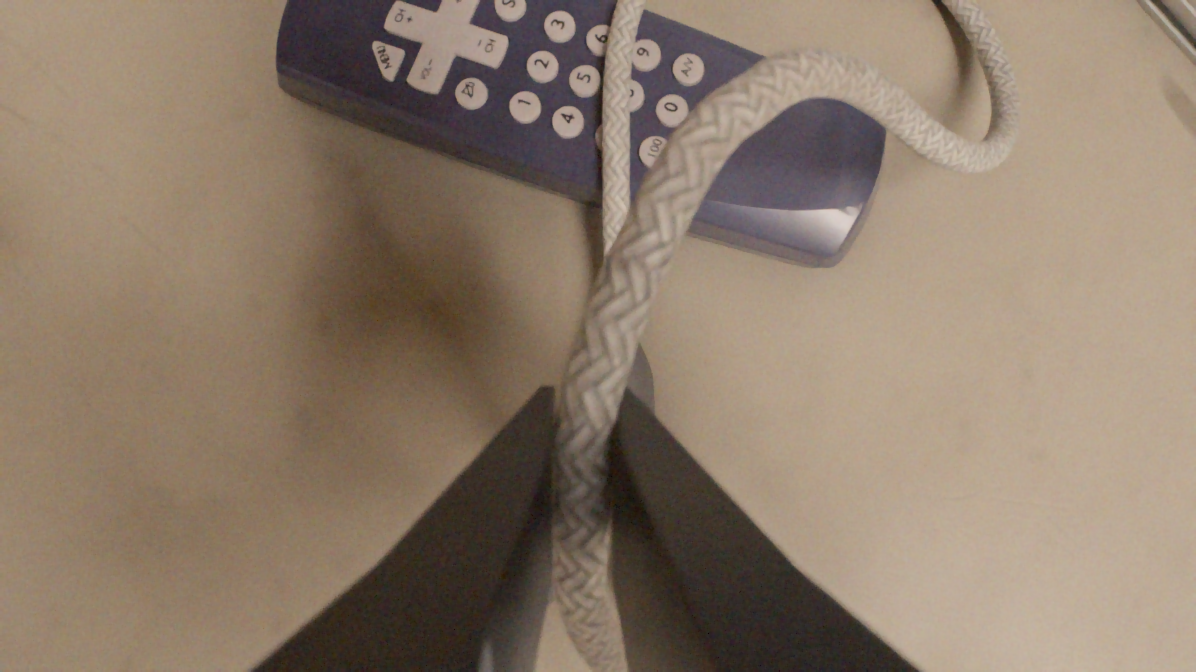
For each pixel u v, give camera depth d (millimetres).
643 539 81
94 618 224
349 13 225
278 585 223
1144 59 233
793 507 219
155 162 244
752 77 104
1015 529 215
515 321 231
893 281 227
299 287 235
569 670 215
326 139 242
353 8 225
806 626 64
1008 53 235
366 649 60
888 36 238
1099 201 227
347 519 224
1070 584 212
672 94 216
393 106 220
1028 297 224
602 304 92
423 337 231
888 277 227
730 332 227
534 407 98
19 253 242
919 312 225
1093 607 211
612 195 208
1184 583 210
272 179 241
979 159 176
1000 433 219
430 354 230
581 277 232
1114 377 220
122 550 226
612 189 207
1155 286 223
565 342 229
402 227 237
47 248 241
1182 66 232
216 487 228
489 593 67
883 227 229
